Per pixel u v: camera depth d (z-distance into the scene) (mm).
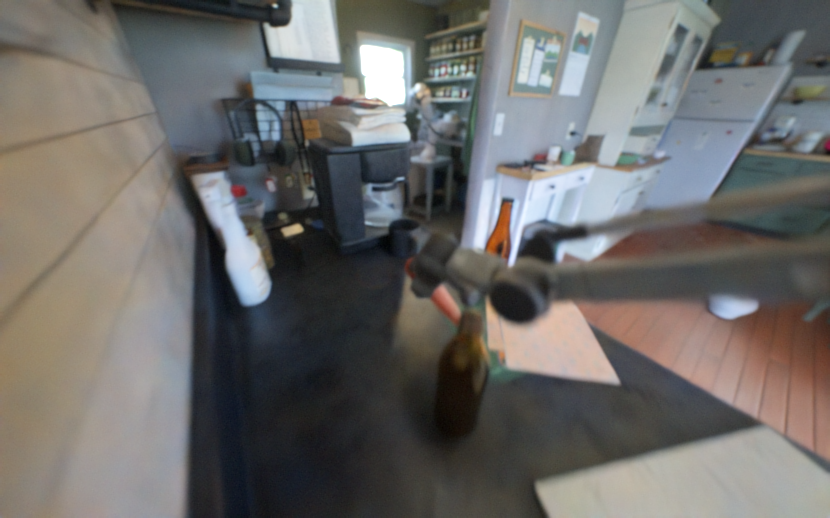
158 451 203
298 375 418
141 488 173
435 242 288
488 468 315
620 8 1791
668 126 3126
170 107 731
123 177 324
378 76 3348
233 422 327
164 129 735
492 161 1658
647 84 1849
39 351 135
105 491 145
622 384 414
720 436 351
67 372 147
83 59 329
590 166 1922
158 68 689
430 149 2967
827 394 1354
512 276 224
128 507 156
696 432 354
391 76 3446
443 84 3666
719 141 2975
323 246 790
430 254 282
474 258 261
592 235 225
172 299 344
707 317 1838
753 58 3050
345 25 2856
